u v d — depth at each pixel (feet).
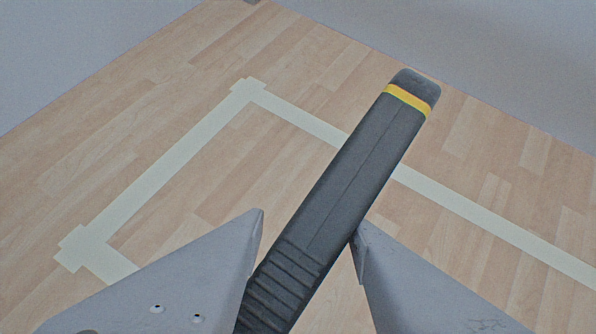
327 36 2.240
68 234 1.396
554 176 1.837
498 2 1.702
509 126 1.996
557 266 1.559
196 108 1.811
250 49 2.095
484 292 1.460
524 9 1.663
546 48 1.722
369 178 0.509
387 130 0.539
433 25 1.939
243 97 1.884
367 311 1.369
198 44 2.070
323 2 2.191
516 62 1.839
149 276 0.312
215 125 1.765
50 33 1.557
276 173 1.657
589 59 1.655
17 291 1.264
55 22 1.552
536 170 1.845
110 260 1.362
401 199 1.657
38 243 1.364
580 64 1.689
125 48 1.956
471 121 1.982
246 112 1.833
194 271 0.329
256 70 2.006
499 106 2.045
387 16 2.040
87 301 0.267
